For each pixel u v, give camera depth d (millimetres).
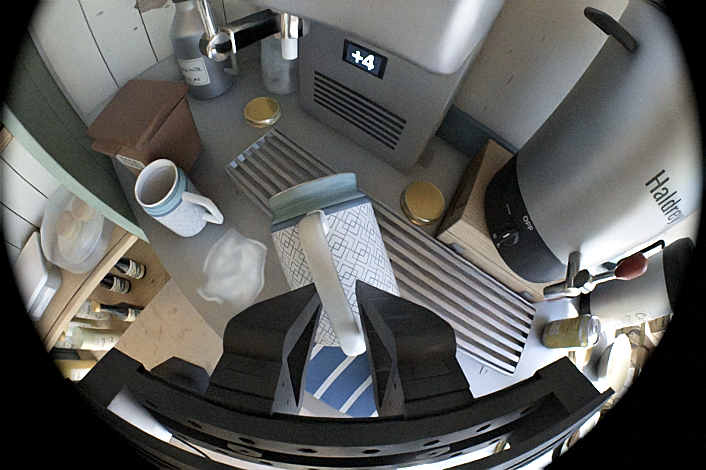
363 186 435
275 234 158
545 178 203
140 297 520
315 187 156
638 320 155
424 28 83
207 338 377
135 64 397
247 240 348
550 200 194
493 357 254
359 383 245
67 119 237
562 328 245
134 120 259
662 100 64
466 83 427
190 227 311
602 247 143
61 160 168
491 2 78
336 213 150
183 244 322
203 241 333
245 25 137
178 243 321
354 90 392
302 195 155
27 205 205
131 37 348
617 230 123
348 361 264
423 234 375
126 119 258
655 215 85
